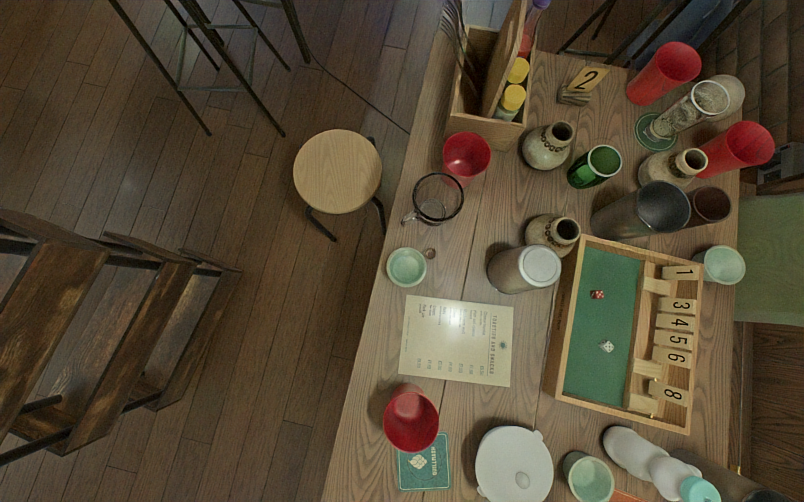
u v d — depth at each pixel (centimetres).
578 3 152.7
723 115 53.7
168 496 114.5
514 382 50.9
